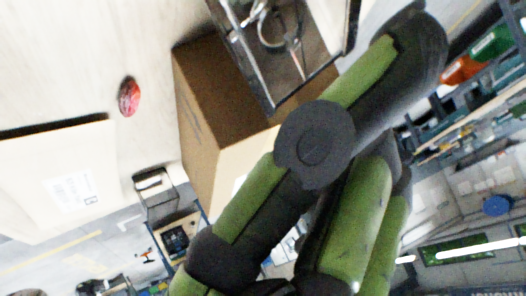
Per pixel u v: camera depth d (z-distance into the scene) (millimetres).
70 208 480
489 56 2519
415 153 4821
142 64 304
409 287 7329
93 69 282
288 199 56
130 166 484
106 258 3869
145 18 259
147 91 343
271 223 58
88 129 340
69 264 3340
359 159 64
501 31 2269
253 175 56
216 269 63
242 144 319
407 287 7316
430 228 5299
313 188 54
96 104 324
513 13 2126
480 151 4770
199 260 64
